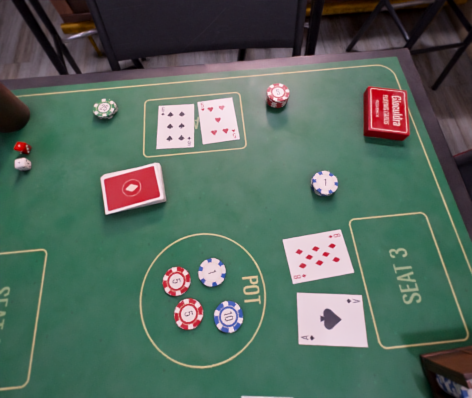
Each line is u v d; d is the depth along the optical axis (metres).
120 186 0.398
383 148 0.429
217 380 0.323
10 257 0.378
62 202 0.406
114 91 0.477
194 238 0.384
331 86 0.473
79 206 0.403
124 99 0.470
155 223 0.392
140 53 0.599
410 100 0.460
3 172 0.425
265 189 0.408
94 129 0.450
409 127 0.441
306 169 0.418
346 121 0.447
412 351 0.331
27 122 0.457
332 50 1.433
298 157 0.426
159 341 0.339
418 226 0.384
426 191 0.402
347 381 0.321
